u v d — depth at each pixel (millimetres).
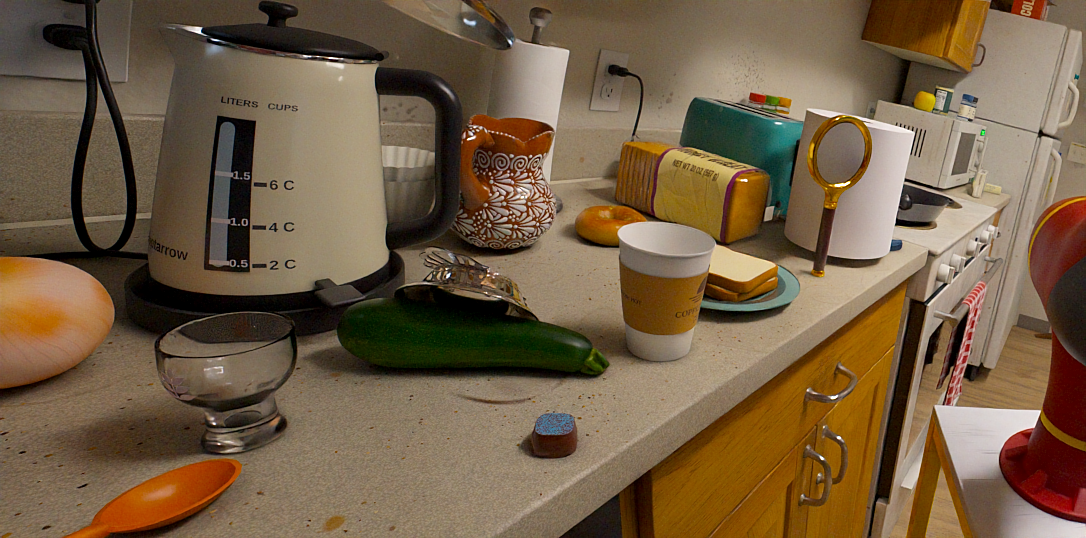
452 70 491
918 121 1828
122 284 148
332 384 191
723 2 1052
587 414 291
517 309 321
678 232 442
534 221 451
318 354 202
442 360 246
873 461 1069
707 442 418
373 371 217
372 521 144
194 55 152
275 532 113
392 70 269
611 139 811
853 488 953
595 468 253
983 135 2228
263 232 186
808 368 635
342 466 156
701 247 445
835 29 1616
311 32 218
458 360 255
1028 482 603
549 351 302
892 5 1803
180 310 148
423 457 189
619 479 275
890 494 1118
